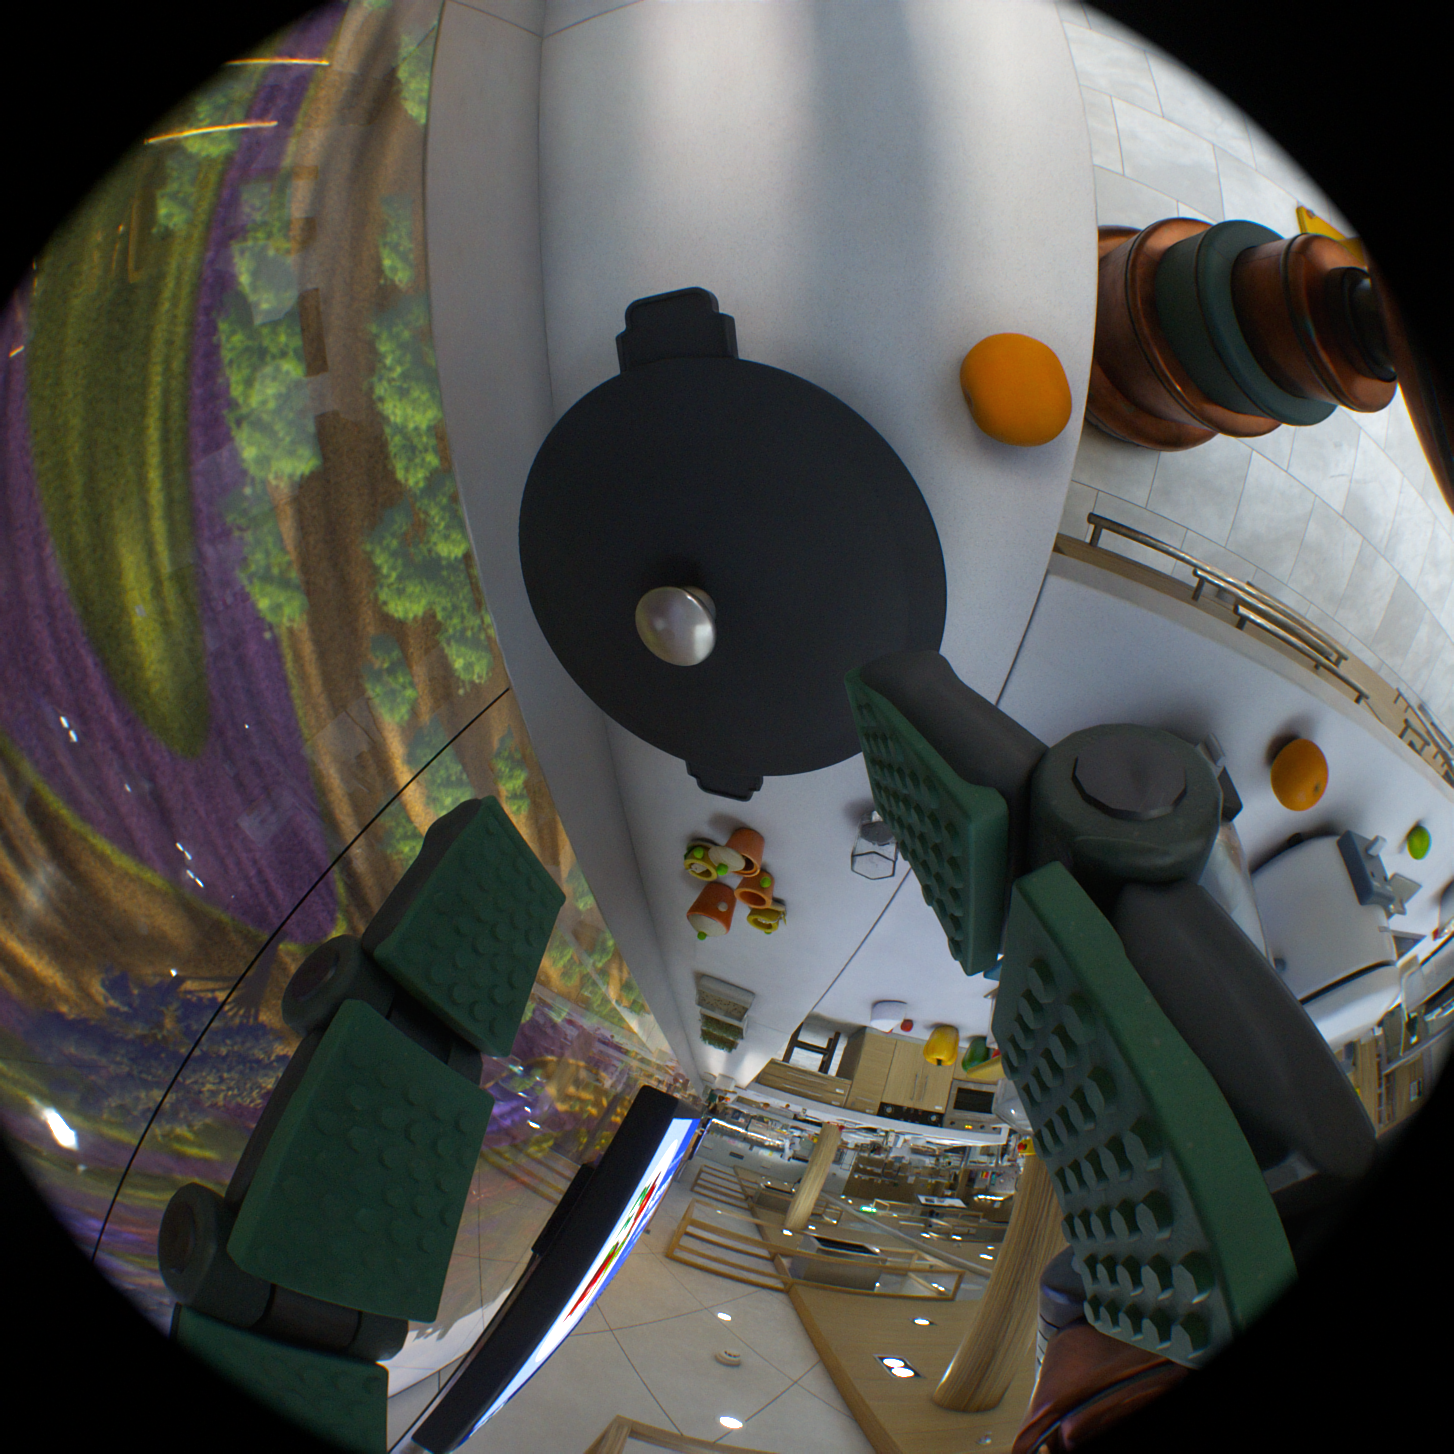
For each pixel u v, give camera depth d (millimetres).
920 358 215
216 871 162
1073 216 95
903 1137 2714
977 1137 2356
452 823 61
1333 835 168
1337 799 165
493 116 103
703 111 120
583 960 684
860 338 221
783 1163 9399
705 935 672
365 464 206
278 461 152
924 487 271
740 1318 1100
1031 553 262
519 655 398
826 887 615
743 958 911
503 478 314
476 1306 408
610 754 611
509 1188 548
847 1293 1476
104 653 86
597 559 254
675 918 902
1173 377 300
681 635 224
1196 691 241
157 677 120
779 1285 1700
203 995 139
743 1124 10476
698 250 210
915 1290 1490
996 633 311
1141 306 260
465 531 303
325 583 210
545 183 182
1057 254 122
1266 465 422
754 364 159
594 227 210
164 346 56
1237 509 549
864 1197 8192
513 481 325
